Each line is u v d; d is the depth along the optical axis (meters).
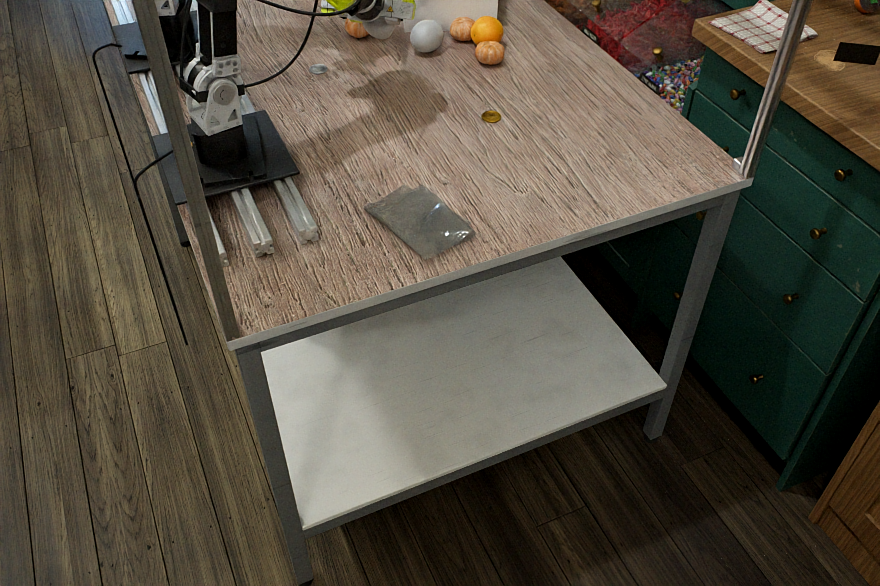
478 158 1.449
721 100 1.642
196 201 0.977
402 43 1.742
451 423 1.726
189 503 1.850
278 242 1.291
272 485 1.427
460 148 1.471
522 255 1.288
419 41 1.670
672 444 1.962
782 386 1.726
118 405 2.045
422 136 1.497
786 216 1.568
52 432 1.987
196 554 1.762
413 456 1.668
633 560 1.752
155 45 0.836
